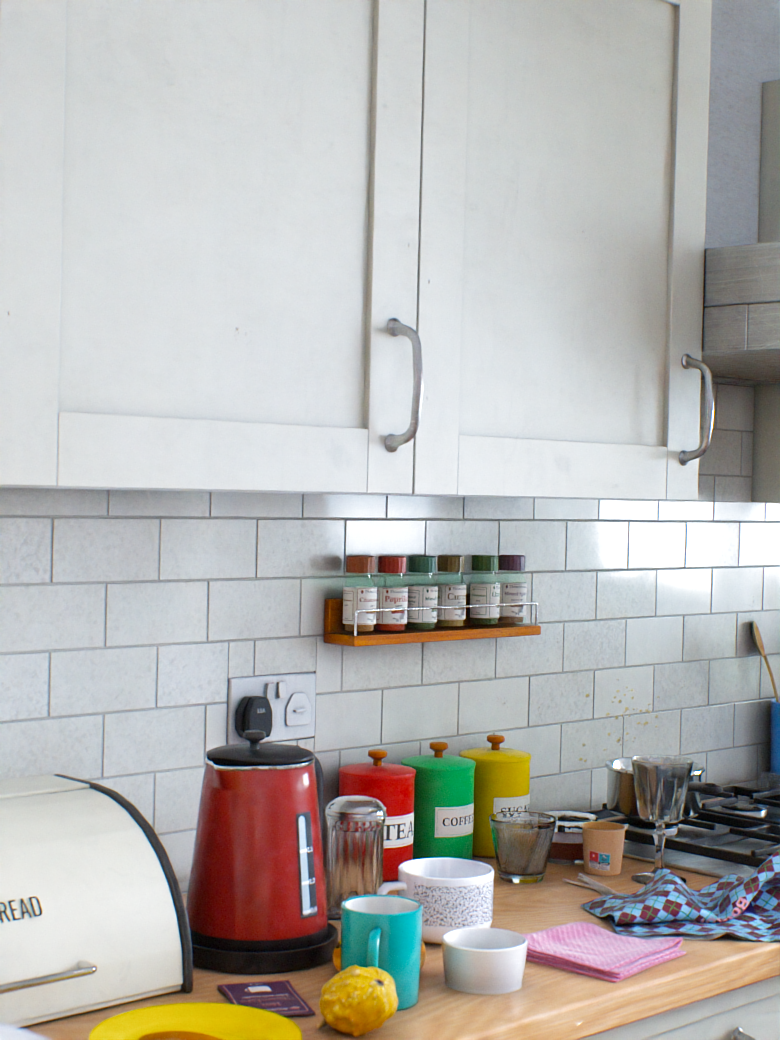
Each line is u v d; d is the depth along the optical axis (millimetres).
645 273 2219
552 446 2090
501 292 2028
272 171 1777
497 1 2006
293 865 1811
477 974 1728
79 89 1610
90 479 1624
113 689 2039
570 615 2625
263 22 1762
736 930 1991
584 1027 1715
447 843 2288
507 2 2018
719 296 2278
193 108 1703
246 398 1763
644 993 1782
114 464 1642
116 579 2037
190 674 2119
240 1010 1603
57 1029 1586
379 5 1864
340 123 1840
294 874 1811
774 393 2922
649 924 2021
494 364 2023
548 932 1918
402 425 1909
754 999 1996
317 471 1824
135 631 2058
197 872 1828
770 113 2929
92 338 1629
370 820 2005
